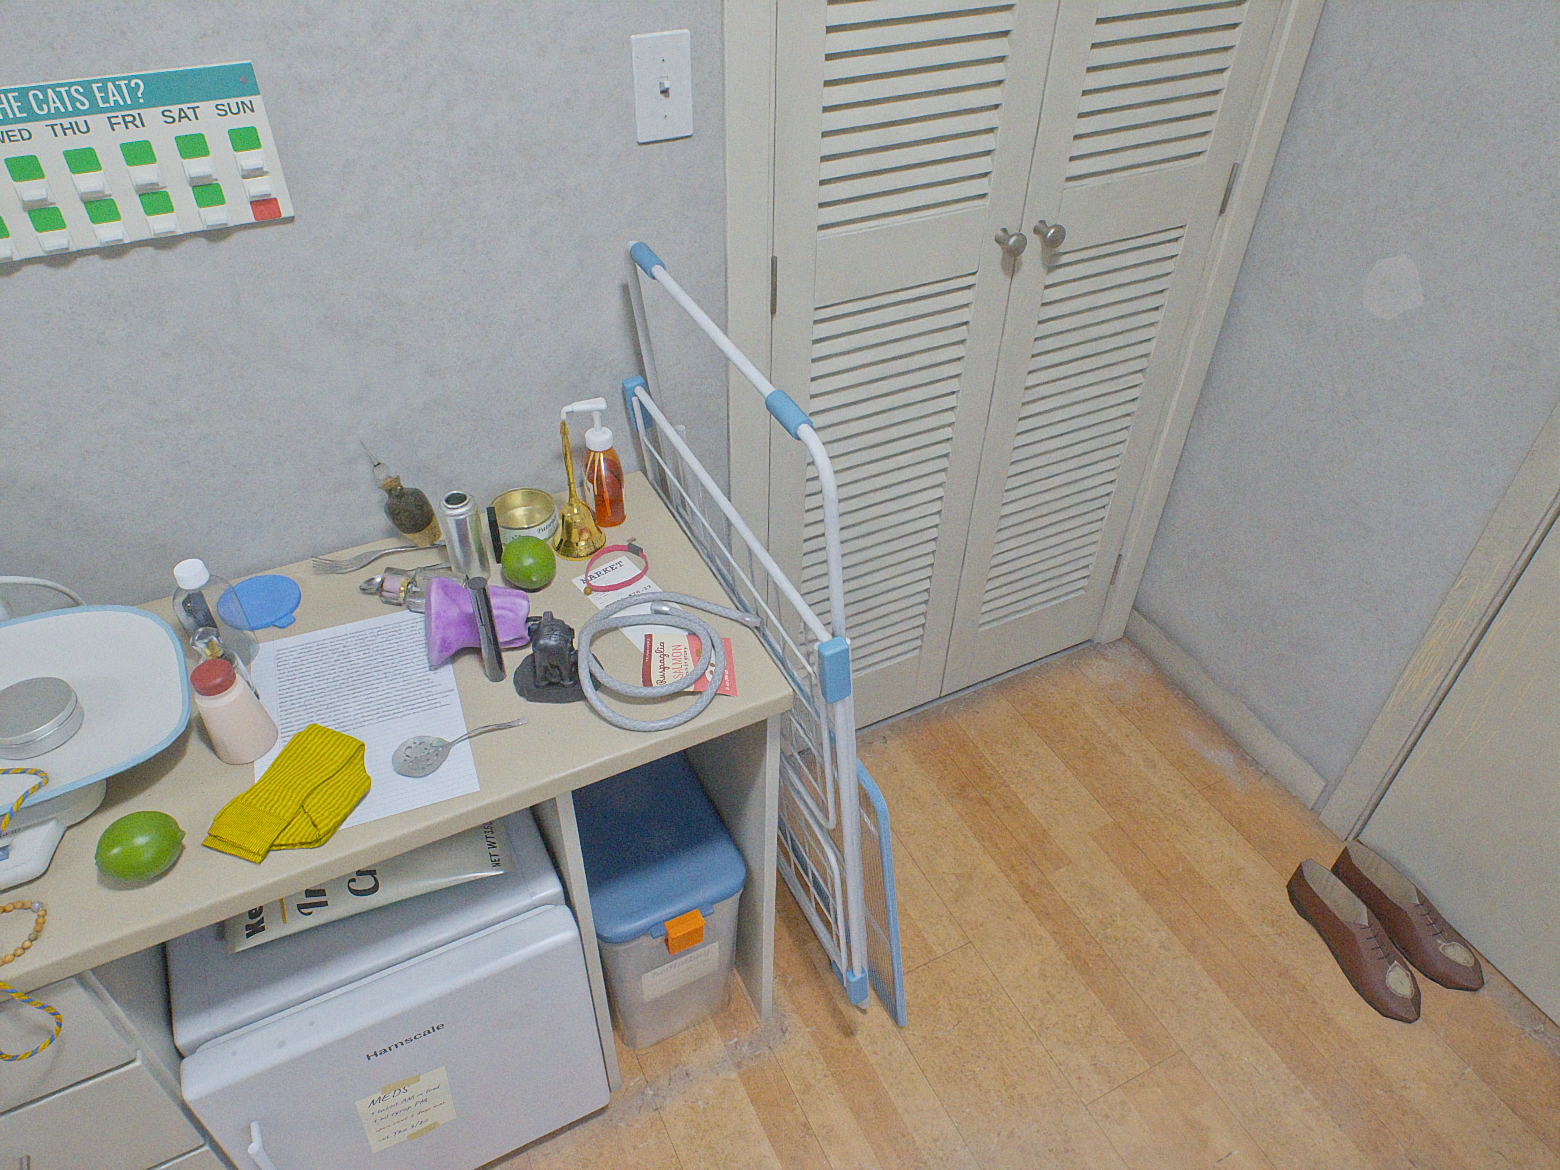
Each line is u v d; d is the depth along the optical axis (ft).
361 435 4.274
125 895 3.257
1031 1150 5.245
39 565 3.996
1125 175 5.359
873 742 7.163
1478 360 5.065
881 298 5.102
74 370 3.653
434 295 4.070
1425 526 5.558
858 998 5.092
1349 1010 5.817
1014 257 5.310
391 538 4.555
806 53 4.183
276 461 4.177
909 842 6.573
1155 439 6.739
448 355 4.241
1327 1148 5.279
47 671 3.695
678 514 5.049
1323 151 5.470
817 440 3.074
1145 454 6.803
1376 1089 5.500
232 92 3.354
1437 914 6.046
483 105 3.746
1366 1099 5.461
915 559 6.430
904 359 5.428
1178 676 7.560
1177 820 6.736
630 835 5.091
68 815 3.377
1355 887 6.263
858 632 6.562
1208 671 7.329
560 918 4.261
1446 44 4.790
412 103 3.638
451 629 3.855
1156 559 7.477
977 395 5.775
